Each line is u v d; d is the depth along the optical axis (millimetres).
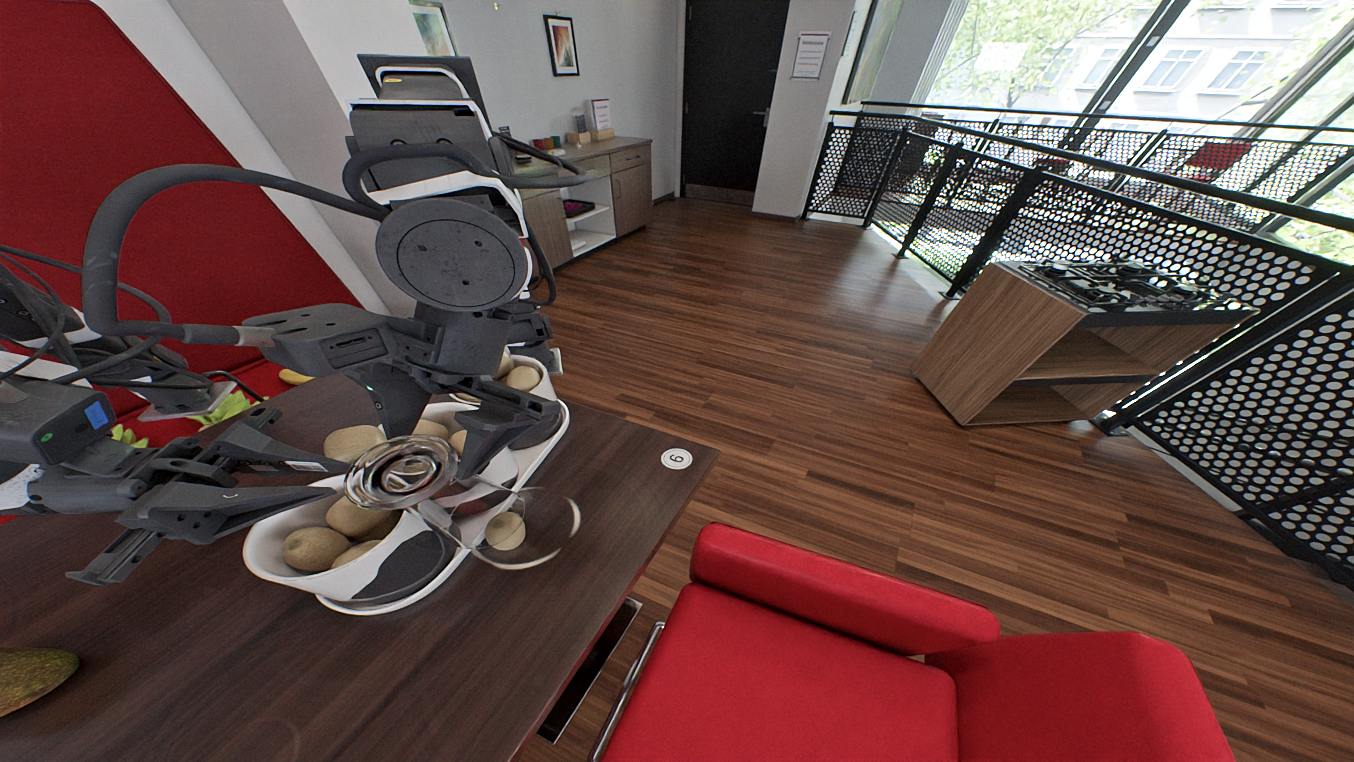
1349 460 2612
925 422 1991
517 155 2624
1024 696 431
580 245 3386
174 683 346
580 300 2893
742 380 2218
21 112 777
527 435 528
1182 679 342
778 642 541
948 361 1969
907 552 1462
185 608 392
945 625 435
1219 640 1259
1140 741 331
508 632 382
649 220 3986
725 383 2195
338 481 381
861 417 2009
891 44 4463
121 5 882
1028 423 2002
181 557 430
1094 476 1752
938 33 4264
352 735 322
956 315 1901
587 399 2069
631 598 1310
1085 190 2073
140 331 152
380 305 1636
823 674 514
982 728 454
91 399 237
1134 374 1675
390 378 298
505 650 370
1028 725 412
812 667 519
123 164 891
